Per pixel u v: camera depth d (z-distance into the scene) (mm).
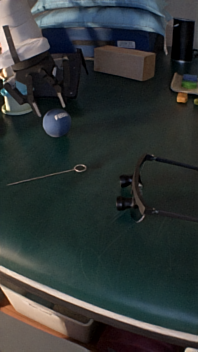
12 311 813
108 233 416
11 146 618
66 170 540
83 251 391
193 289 338
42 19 1048
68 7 1060
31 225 429
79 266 377
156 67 1108
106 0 959
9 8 397
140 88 897
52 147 608
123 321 372
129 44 1069
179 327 326
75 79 799
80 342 740
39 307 678
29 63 478
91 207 460
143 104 795
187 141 633
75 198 478
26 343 463
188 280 348
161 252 387
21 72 512
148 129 678
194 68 1130
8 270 429
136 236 411
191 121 716
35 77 528
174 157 580
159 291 343
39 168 547
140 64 918
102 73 1024
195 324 318
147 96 843
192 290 337
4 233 419
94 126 685
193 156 584
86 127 681
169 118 727
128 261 376
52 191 492
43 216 444
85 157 575
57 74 805
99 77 985
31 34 447
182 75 1036
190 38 1133
